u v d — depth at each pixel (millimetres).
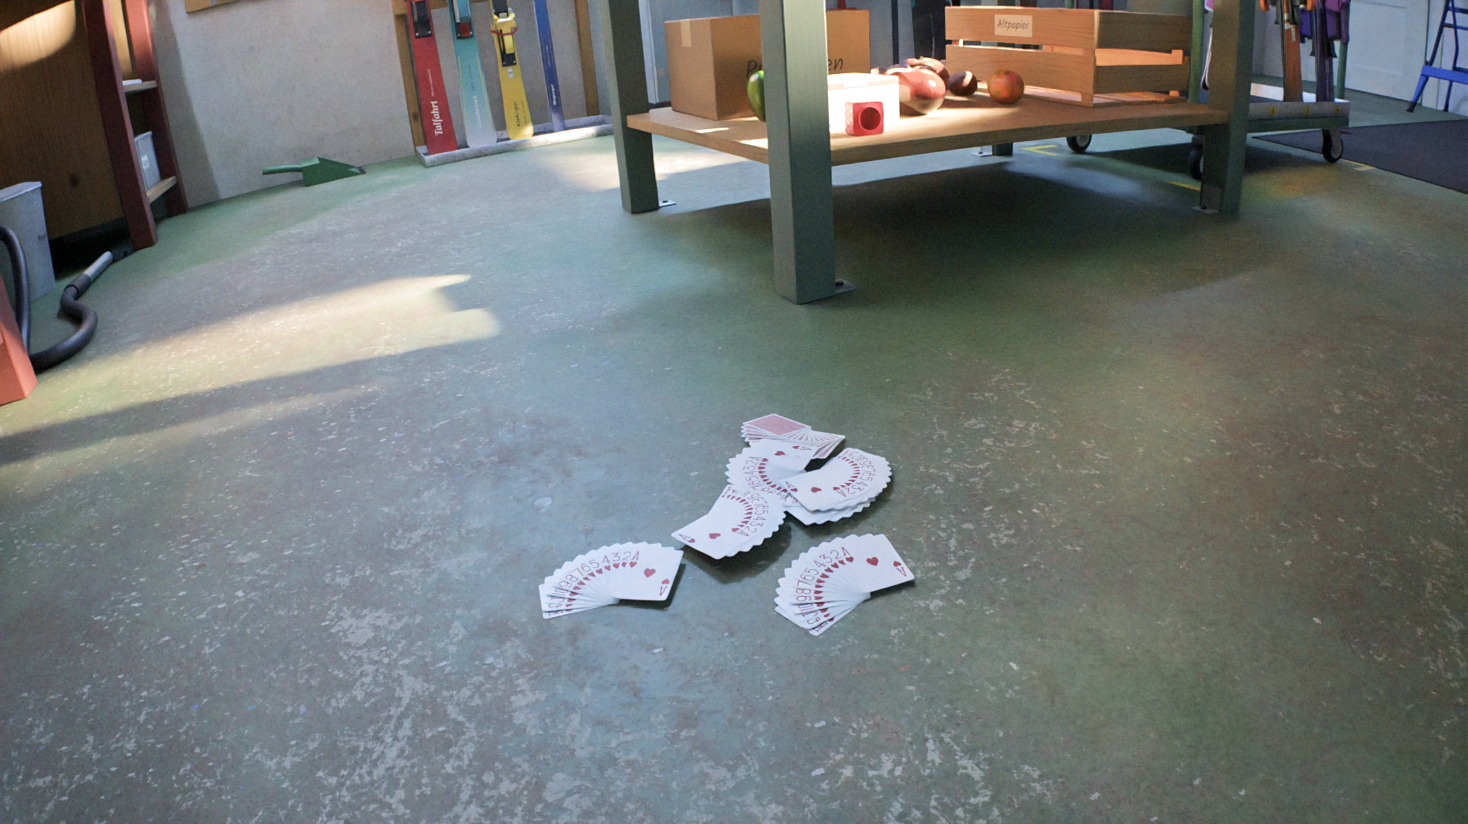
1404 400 732
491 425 827
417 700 489
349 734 463
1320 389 769
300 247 1661
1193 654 473
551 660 520
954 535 610
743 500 659
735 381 879
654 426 800
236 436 847
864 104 1085
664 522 654
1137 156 1921
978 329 963
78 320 1387
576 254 1374
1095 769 408
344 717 476
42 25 1595
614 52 1463
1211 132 1381
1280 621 485
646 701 484
